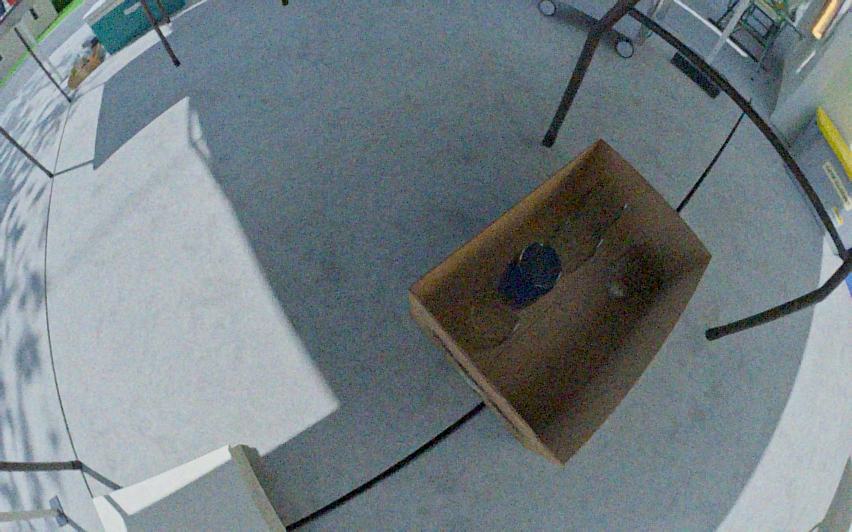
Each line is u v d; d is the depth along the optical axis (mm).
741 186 693
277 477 456
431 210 637
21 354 485
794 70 884
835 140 450
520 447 479
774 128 859
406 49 844
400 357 537
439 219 629
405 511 441
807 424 408
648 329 465
